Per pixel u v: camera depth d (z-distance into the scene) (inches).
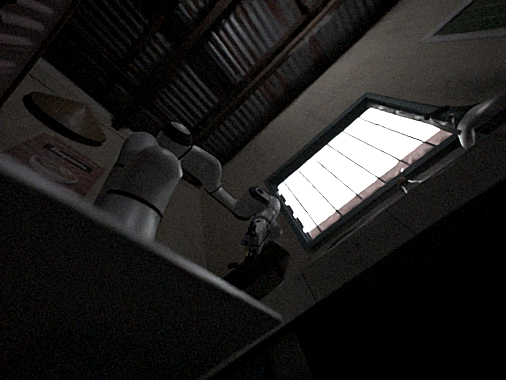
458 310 24.28
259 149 85.54
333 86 76.90
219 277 58.66
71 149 53.51
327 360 17.95
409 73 56.51
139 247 6.90
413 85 53.30
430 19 63.63
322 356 17.72
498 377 23.61
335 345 21.28
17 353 8.03
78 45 75.19
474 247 17.16
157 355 10.51
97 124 62.40
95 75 79.19
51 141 50.41
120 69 77.88
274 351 16.92
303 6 80.10
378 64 67.26
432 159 40.06
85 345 8.24
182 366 11.70
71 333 8.14
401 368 27.90
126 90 82.73
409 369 27.45
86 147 58.45
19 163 40.96
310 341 17.82
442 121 45.09
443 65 51.05
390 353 27.02
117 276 7.31
